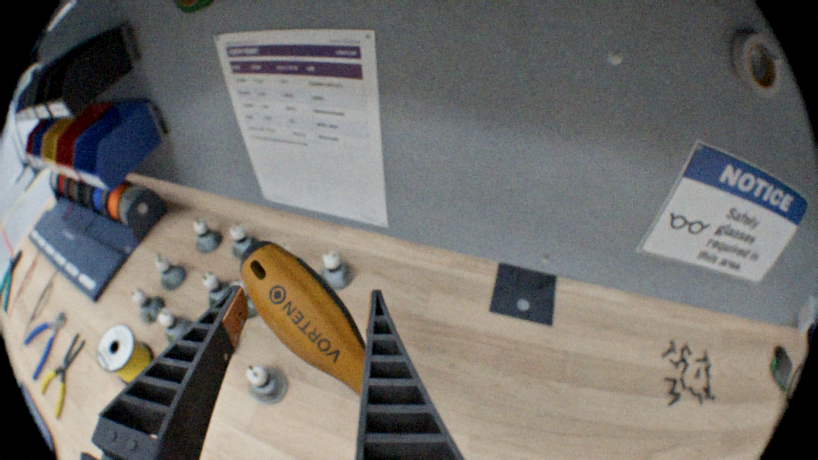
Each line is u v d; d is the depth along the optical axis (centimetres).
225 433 36.2
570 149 32.2
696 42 20.1
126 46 36.3
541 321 46.1
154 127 46.7
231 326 14.5
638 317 45.9
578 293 49.2
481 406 39.3
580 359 42.5
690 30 19.7
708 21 18.2
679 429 33.9
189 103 43.2
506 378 41.5
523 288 49.8
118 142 40.7
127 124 41.4
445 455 9.9
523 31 25.8
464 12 26.2
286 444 36.0
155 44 36.7
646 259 38.3
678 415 35.2
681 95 24.0
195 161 52.4
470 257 54.1
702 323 44.0
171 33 34.9
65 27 36.2
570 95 28.4
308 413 38.8
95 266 50.9
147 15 33.3
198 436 10.7
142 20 34.0
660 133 27.3
